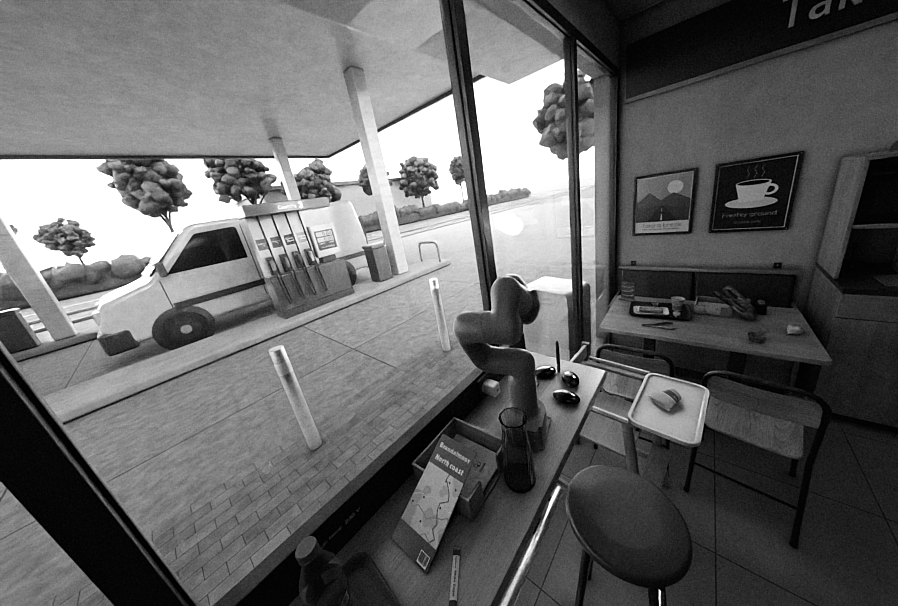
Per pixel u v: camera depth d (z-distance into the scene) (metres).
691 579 1.236
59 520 0.383
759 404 1.209
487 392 0.998
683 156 2.245
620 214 2.664
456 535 0.626
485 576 0.550
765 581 1.194
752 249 2.169
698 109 2.105
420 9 1.833
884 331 1.541
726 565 1.260
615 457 1.824
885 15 1.525
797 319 1.704
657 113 2.259
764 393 1.185
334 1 1.643
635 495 0.912
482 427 0.906
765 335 1.609
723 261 2.302
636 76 2.252
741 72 1.916
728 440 1.808
